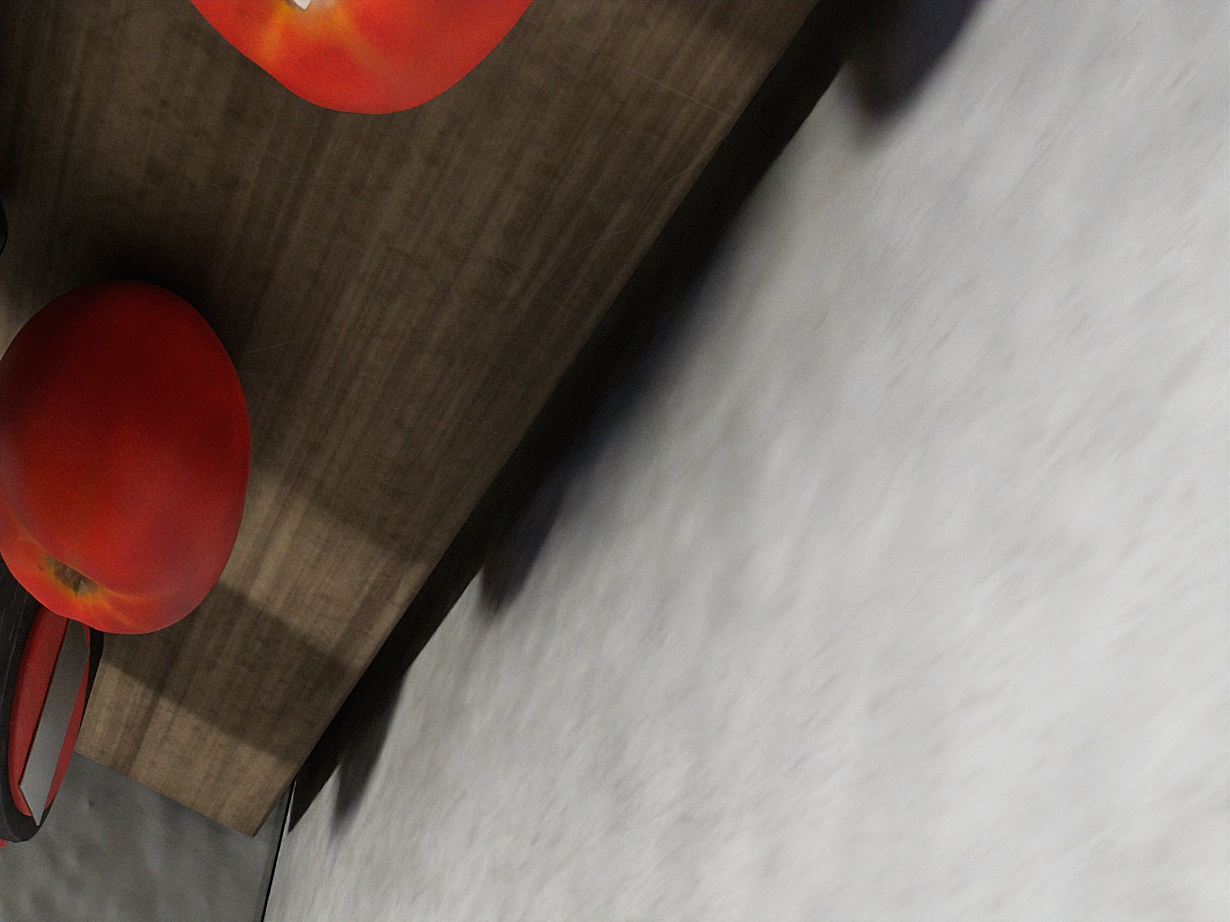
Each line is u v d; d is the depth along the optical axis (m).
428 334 0.329
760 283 0.273
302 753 0.490
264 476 0.380
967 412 0.190
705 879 0.219
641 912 0.236
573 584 0.323
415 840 0.381
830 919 0.182
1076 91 0.187
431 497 0.372
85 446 0.295
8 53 0.292
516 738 0.327
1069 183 0.182
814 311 0.246
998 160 0.202
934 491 0.191
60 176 0.315
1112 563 0.152
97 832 0.540
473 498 0.369
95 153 0.308
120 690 0.487
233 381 0.322
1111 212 0.171
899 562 0.194
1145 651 0.142
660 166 0.282
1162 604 0.142
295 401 0.355
